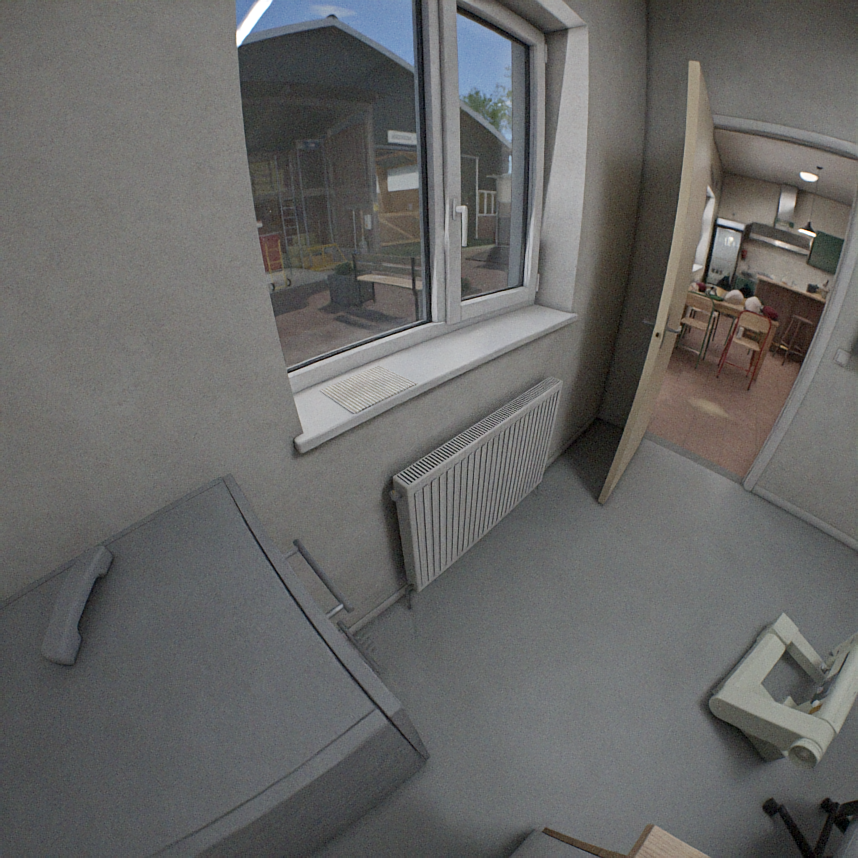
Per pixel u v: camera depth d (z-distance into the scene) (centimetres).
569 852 40.9
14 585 35.3
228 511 47.0
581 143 103.0
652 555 149.4
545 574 148.0
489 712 101.2
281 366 64.7
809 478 140.6
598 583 141.1
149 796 16.1
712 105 99.5
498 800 75.4
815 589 111.2
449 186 91.7
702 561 141.5
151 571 37.3
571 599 136.3
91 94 21.1
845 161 162.9
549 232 134.0
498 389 127.1
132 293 39.8
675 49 92.6
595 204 124.2
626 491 186.8
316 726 24.8
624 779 74.0
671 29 86.2
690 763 71.9
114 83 22.3
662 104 117.4
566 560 153.1
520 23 72.4
